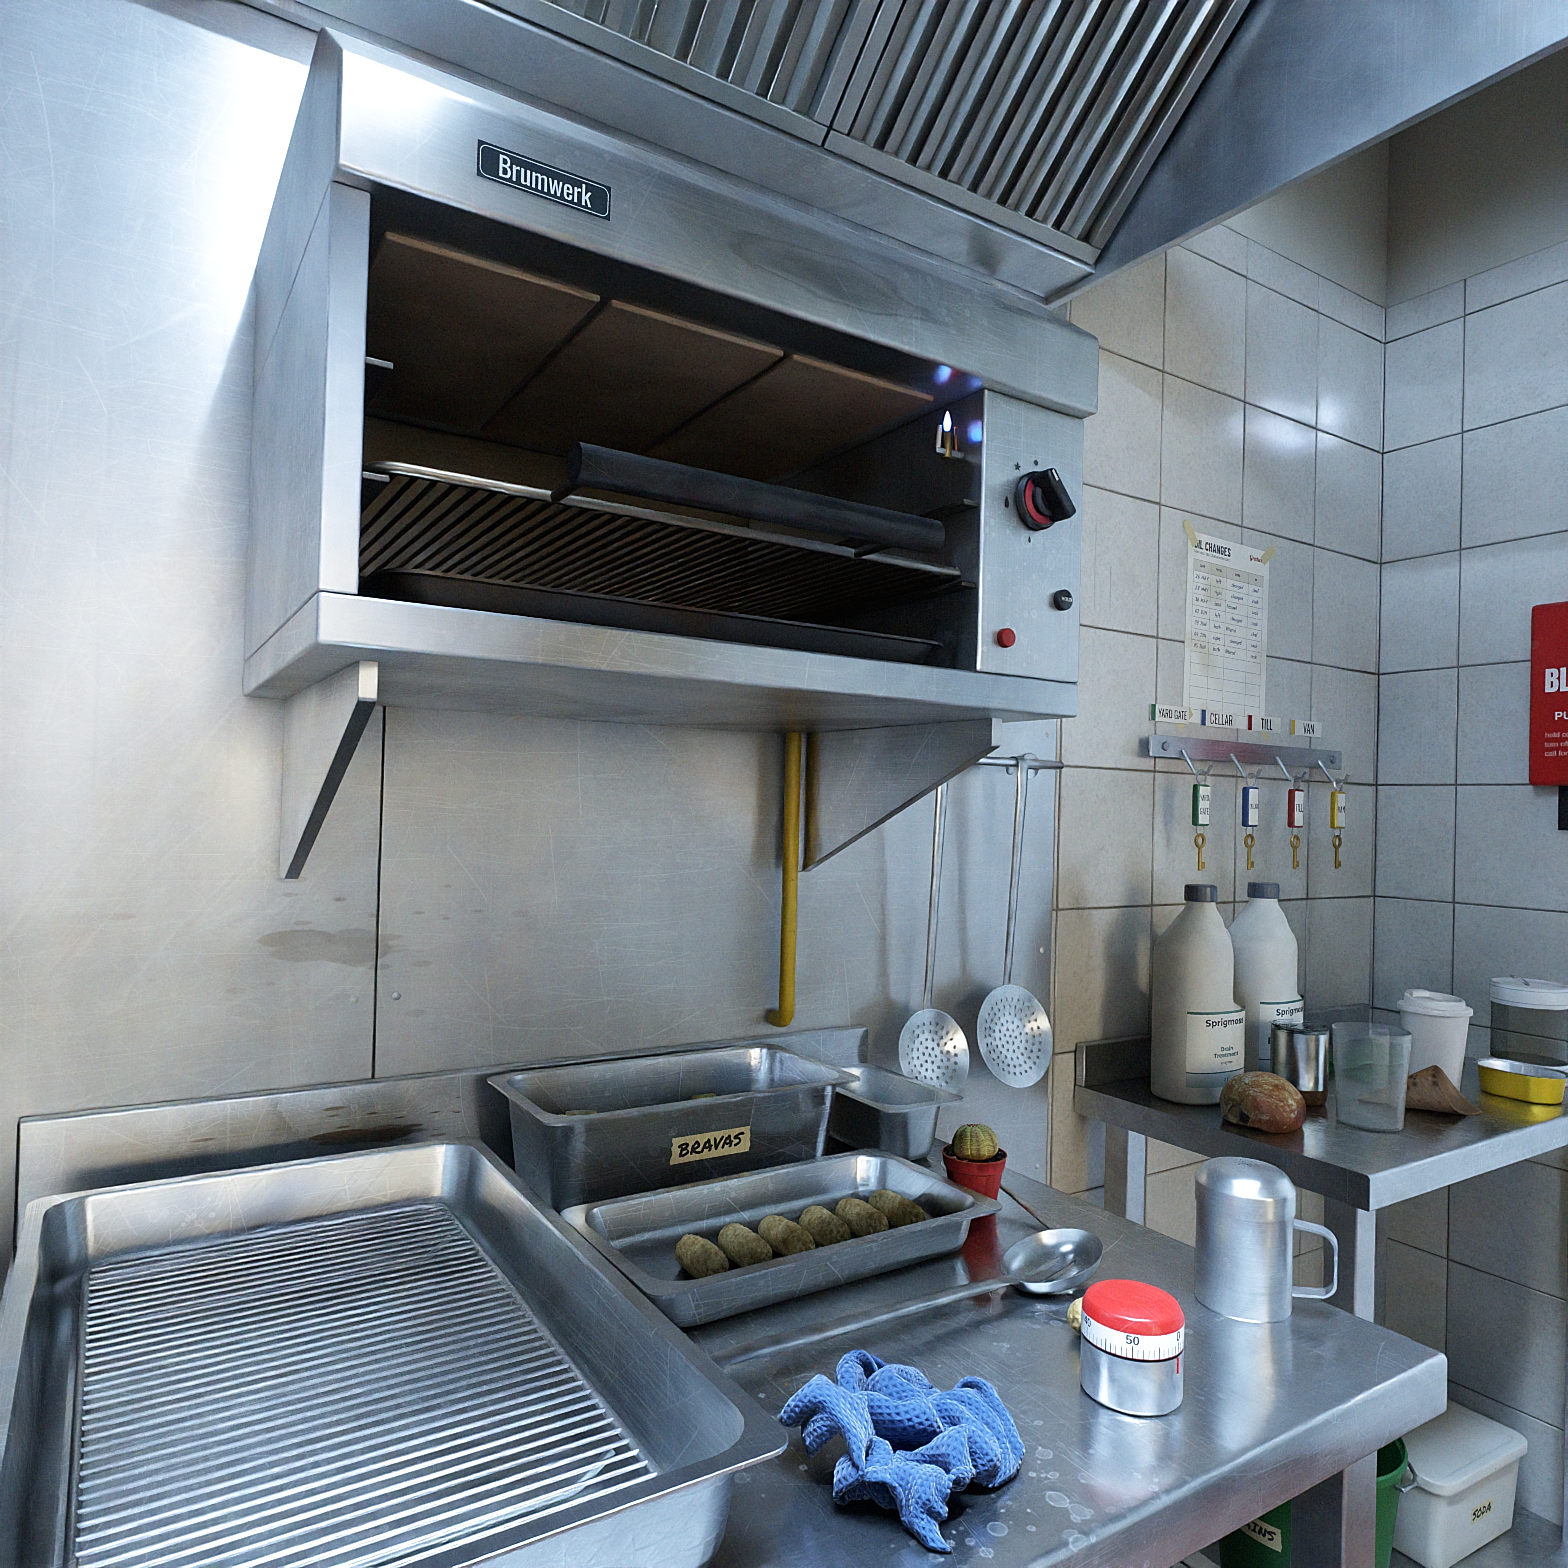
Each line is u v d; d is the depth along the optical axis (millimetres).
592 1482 529
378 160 599
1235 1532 1409
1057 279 1395
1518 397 1754
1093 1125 1528
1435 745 1848
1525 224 1752
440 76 661
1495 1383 1740
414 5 942
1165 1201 1615
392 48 986
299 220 705
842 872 1286
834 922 1280
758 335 785
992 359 853
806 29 1062
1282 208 1769
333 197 600
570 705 941
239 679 933
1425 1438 1585
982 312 847
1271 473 1755
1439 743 1843
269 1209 841
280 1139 936
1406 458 1904
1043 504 880
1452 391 1841
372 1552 474
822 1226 862
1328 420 1845
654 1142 932
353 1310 696
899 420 948
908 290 806
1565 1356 1565
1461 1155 1258
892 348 801
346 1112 965
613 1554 464
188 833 913
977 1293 769
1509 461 1762
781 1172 944
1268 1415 647
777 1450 493
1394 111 1056
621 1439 599
